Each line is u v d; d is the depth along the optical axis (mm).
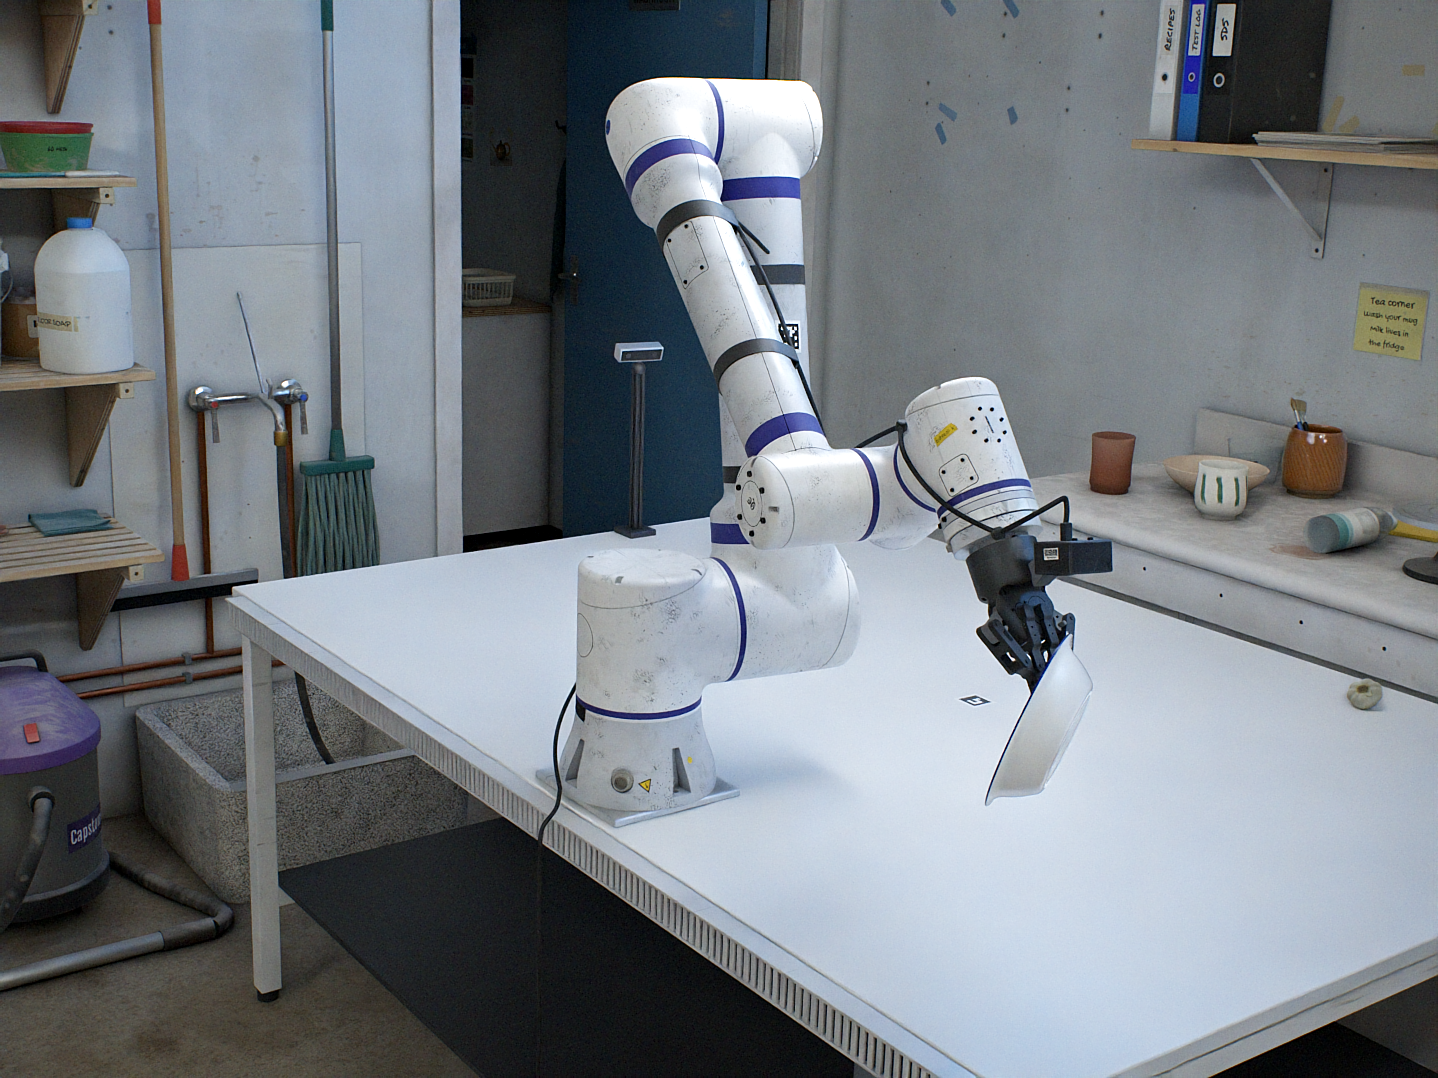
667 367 5216
